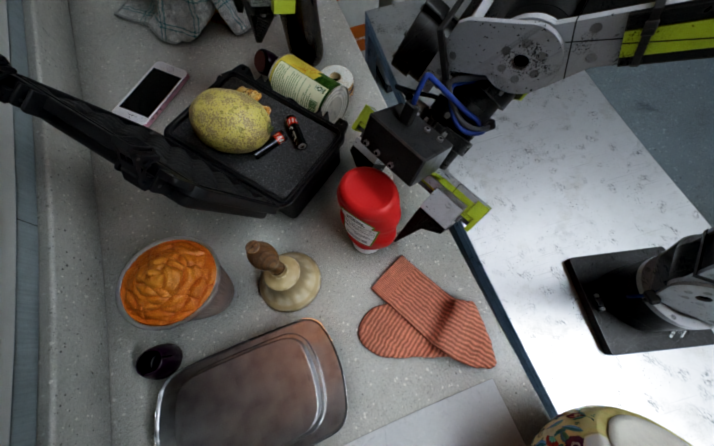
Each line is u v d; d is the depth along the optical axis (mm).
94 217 451
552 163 591
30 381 320
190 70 562
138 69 560
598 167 588
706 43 192
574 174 582
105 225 456
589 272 501
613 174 582
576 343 478
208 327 406
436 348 389
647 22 193
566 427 294
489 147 604
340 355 394
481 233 540
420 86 247
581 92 650
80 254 405
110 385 384
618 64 219
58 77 495
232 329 405
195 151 416
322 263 437
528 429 369
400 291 416
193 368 351
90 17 600
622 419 293
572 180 578
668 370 467
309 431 327
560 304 498
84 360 361
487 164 590
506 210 556
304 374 328
